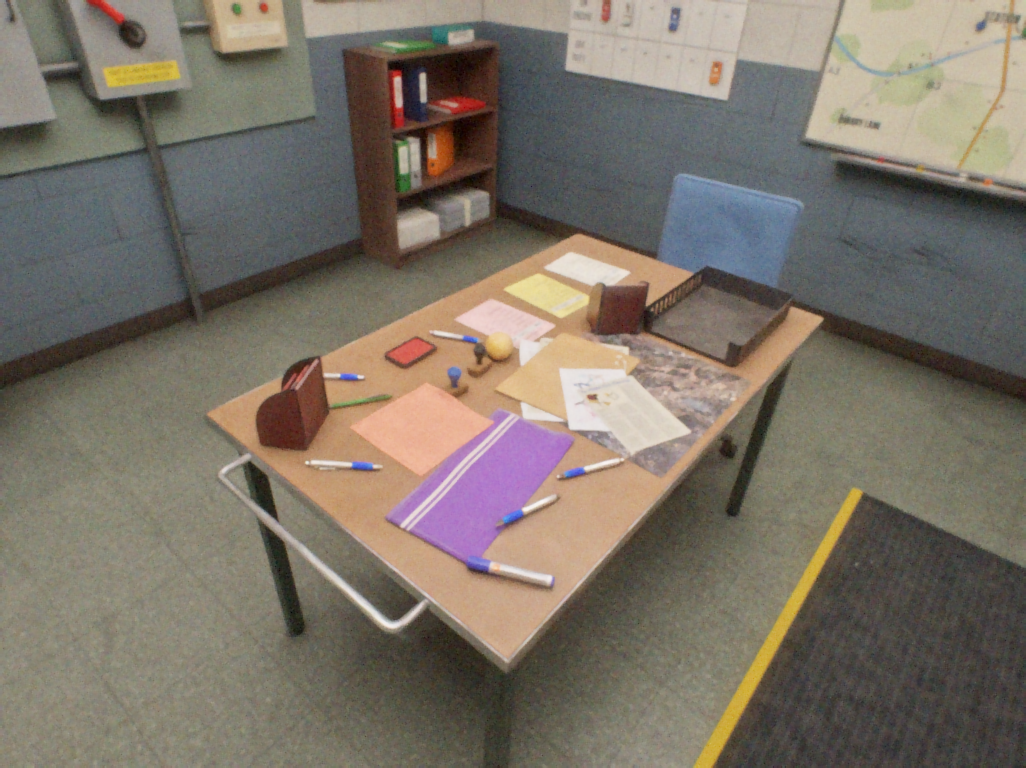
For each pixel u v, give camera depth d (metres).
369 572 1.868
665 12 2.959
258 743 1.471
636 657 1.681
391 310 3.130
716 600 1.835
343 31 3.017
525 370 1.432
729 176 3.110
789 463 2.327
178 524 1.987
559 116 3.586
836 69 2.620
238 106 2.760
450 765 1.448
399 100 3.069
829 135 2.739
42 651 1.633
